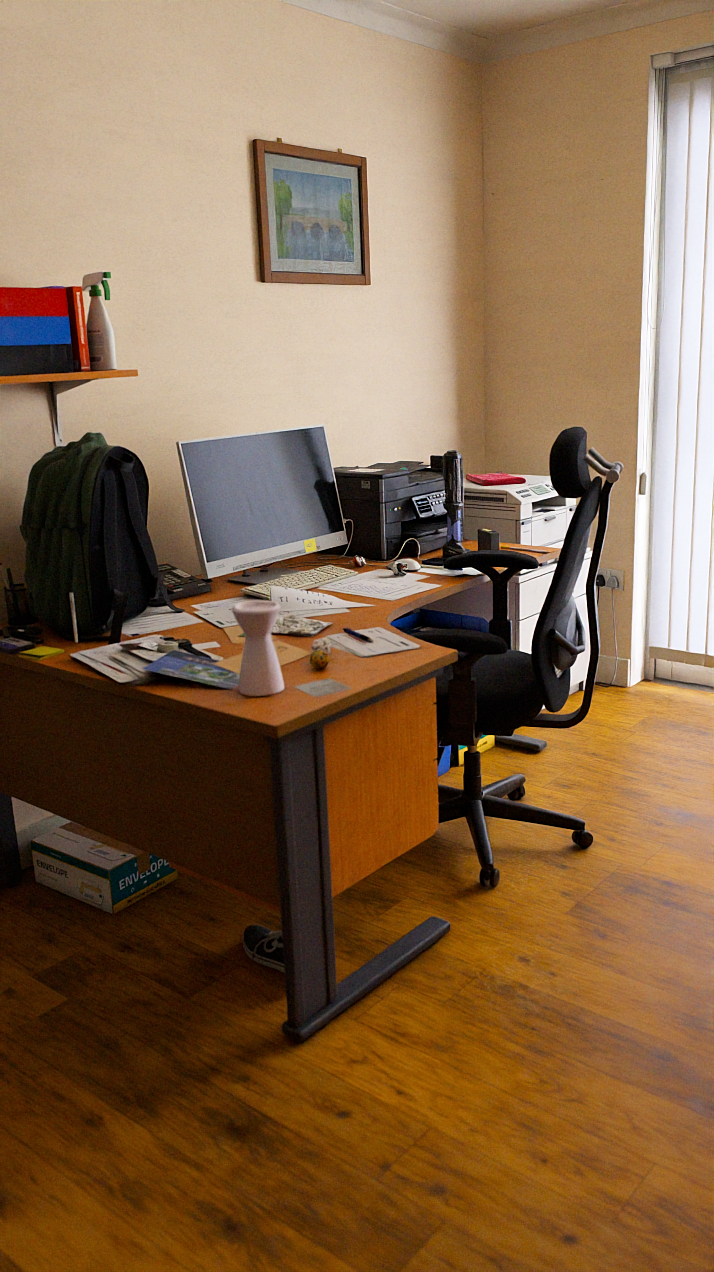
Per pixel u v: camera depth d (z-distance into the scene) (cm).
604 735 388.8
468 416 447.5
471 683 266.9
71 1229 177.7
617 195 397.6
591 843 303.0
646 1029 222.9
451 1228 174.8
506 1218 176.3
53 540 259.8
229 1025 229.9
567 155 406.4
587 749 376.2
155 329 315.4
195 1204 181.9
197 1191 184.7
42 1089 212.1
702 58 373.6
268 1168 189.2
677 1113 198.5
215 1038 225.8
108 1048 223.9
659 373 409.5
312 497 334.6
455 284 427.3
